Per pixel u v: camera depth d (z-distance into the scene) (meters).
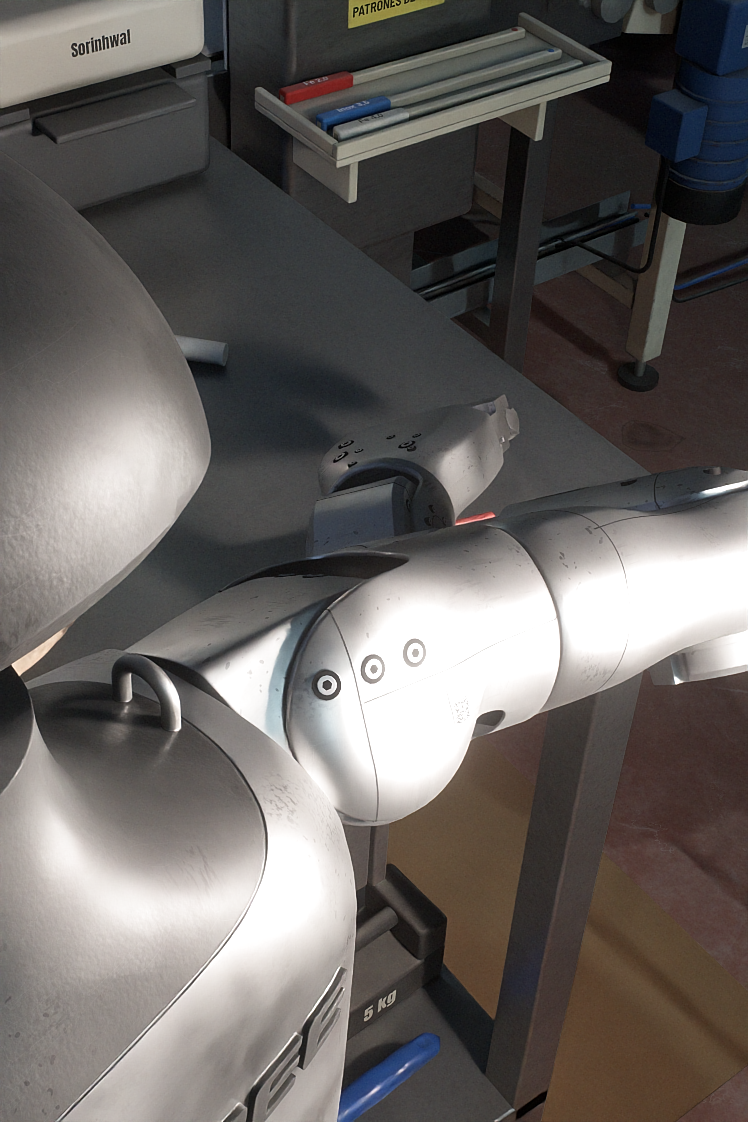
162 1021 0.359
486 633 0.474
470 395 0.992
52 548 0.238
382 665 0.445
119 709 0.411
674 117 2.001
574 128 3.073
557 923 1.139
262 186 1.172
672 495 0.570
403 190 1.727
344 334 1.035
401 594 0.453
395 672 0.448
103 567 0.249
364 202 1.702
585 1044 1.606
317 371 1.003
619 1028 1.621
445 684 0.458
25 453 0.232
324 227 1.133
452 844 1.785
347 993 0.446
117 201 1.147
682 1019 1.632
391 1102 1.312
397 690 0.448
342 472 0.738
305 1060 0.418
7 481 0.230
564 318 2.584
